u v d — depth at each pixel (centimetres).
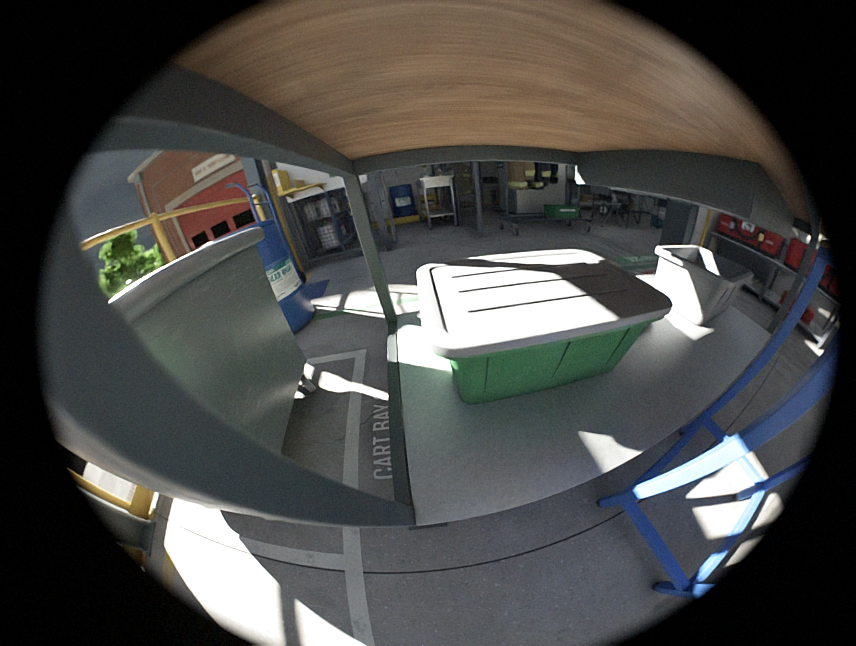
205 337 33.3
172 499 33.0
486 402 48.0
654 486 21.6
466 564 31.0
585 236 240.1
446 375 56.4
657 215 281.7
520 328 31.2
